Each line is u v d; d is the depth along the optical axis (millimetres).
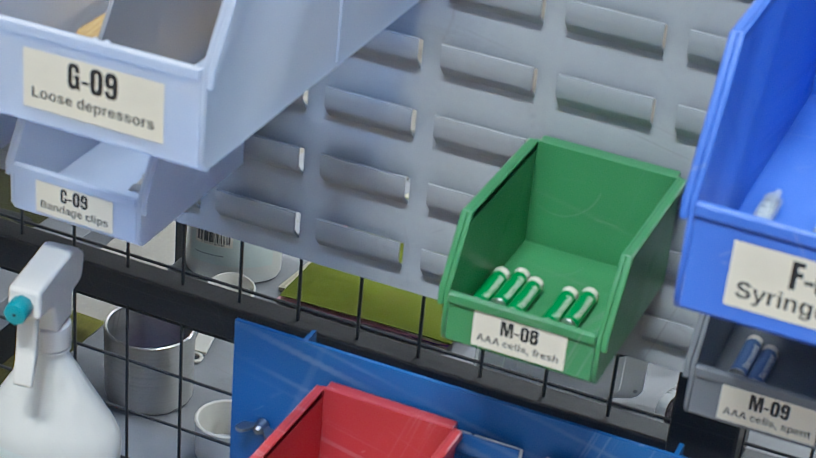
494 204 1147
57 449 1274
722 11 1126
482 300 1104
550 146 1197
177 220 1362
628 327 1142
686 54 1148
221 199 1327
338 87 1259
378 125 1255
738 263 866
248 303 1473
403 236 1289
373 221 1293
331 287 1950
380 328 1911
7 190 1924
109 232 1195
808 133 1063
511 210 1185
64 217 1205
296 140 1290
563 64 1184
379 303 1930
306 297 1930
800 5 990
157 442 1715
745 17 879
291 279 1972
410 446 1248
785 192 997
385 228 1292
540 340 1098
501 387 1401
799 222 969
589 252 1218
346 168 1273
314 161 1292
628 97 1166
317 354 1265
